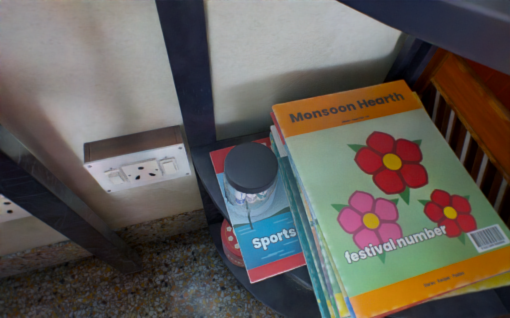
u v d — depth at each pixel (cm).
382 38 46.1
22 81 35.9
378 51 48.3
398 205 36.3
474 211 36.4
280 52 43.0
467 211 36.4
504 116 38.9
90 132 45.9
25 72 35.1
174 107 46.4
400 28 10.6
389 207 36.2
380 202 36.4
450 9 9.4
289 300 73.0
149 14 33.4
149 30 35.0
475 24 9.4
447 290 31.9
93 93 40.1
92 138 47.1
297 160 38.8
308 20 39.8
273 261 41.3
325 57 46.2
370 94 44.8
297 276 40.9
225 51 40.3
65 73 36.6
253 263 41.1
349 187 37.2
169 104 45.6
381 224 35.1
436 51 47.0
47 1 29.6
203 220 83.9
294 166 39.1
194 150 49.7
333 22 41.1
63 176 53.0
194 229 87.7
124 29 34.0
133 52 36.7
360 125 41.9
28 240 68.9
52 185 42.0
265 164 38.6
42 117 41.1
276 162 38.8
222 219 80.6
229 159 38.7
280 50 42.7
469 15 9.3
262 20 37.9
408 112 43.4
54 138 44.9
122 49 36.0
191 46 34.1
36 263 77.8
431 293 31.6
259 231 43.3
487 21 9.1
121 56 36.7
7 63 33.7
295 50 43.5
